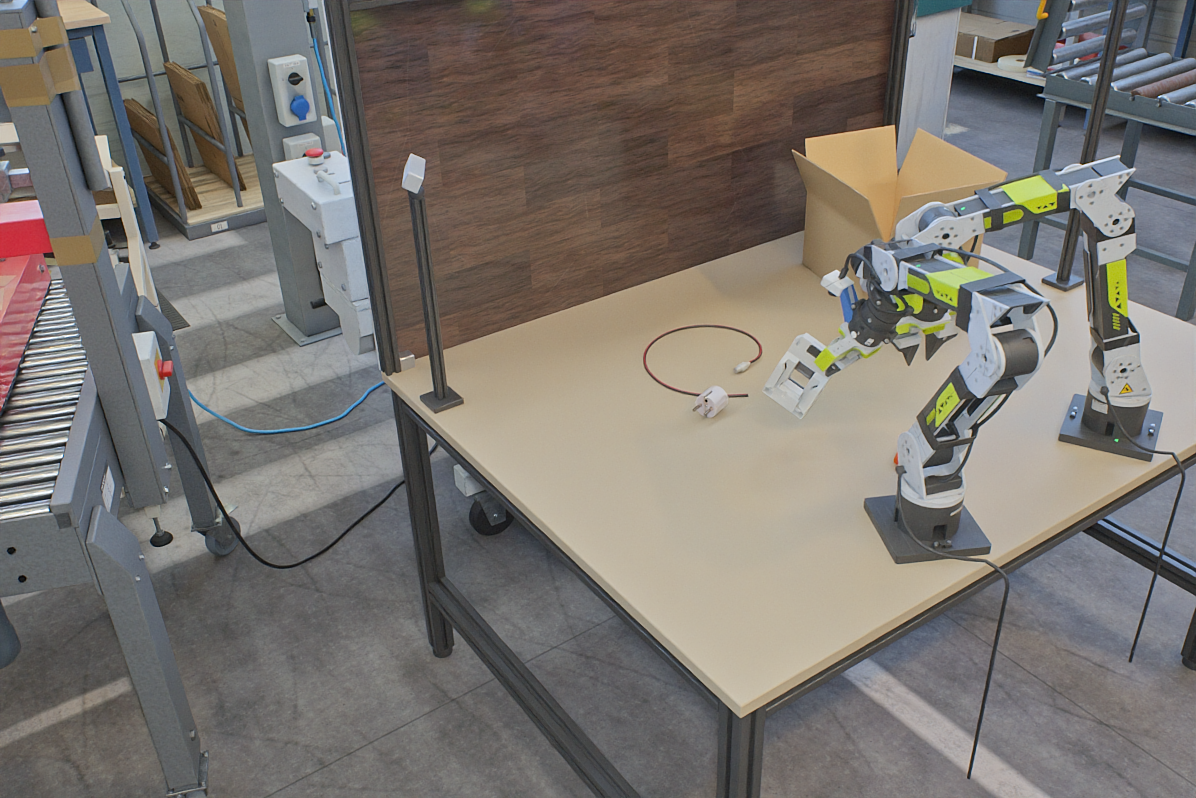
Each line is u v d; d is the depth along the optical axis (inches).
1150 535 108.63
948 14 174.98
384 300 80.20
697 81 89.23
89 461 71.60
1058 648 96.11
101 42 159.61
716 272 96.48
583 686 93.99
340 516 115.23
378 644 99.05
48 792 86.49
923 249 61.16
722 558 63.88
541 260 87.85
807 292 92.62
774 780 85.18
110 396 76.72
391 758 88.14
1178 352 82.24
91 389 77.00
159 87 193.33
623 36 83.46
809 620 59.33
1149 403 71.48
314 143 135.39
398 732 90.37
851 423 75.49
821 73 96.59
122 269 93.99
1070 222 89.52
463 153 79.90
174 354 98.01
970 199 66.22
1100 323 68.63
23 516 65.99
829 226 91.41
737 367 81.49
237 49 132.88
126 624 71.11
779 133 96.73
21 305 82.74
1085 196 63.83
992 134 210.12
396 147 76.74
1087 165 65.31
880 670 94.52
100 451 74.82
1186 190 183.32
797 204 101.74
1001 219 64.42
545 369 83.05
